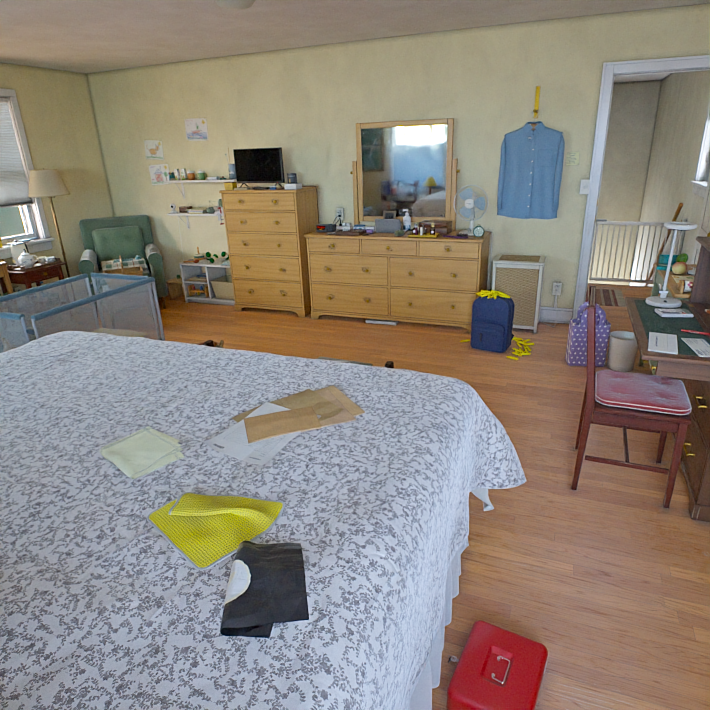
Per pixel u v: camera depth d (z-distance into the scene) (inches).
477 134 175.80
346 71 184.04
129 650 33.43
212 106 207.80
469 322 179.93
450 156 178.56
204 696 30.20
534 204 172.23
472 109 173.58
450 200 183.92
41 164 209.61
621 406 89.29
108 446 56.02
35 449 56.80
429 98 177.25
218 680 31.15
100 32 151.73
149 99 217.15
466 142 177.99
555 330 180.48
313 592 37.13
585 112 162.03
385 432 57.97
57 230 210.30
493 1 134.63
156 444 56.07
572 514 91.27
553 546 84.19
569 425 119.92
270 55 191.88
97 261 227.86
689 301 108.90
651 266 288.50
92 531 44.02
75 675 31.75
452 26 161.84
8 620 35.17
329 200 203.97
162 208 234.79
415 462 52.50
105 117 228.47
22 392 71.10
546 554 82.61
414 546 44.15
